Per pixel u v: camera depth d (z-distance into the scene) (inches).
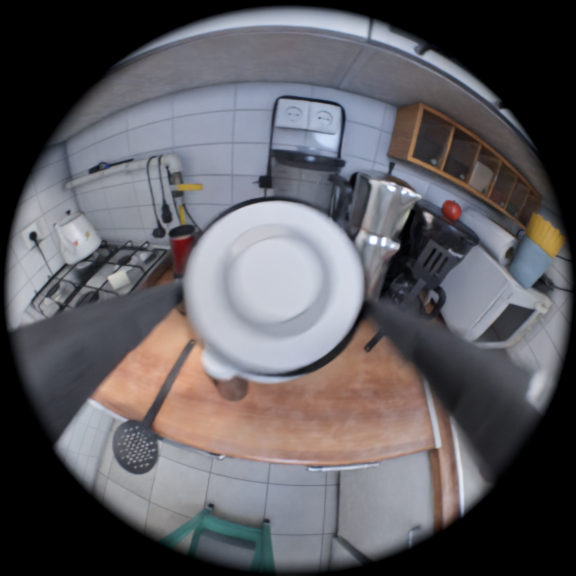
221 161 18.42
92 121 10.64
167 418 11.09
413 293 15.07
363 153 16.81
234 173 19.43
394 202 12.53
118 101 8.77
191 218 22.65
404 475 13.02
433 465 9.71
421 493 9.38
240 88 12.64
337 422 12.74
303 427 12.34
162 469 26.23
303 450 11.00
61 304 12.60
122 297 2.38
